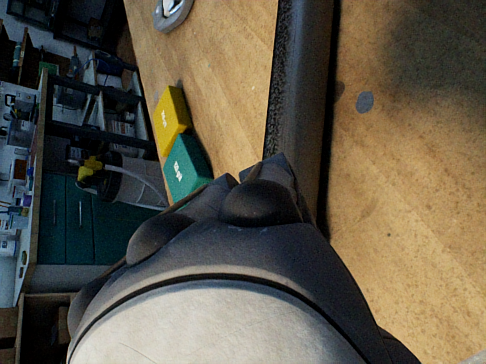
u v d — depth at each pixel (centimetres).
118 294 7.0
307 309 5.8
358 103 28.3
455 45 22.7
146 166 194.6
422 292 22.3
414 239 23.2
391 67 26.3
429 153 23.1
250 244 6.5
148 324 6.3
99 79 416.6
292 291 5.9
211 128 47.7
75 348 7.2
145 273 6.9
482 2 21.7
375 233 25.5
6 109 318.0
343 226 27.9
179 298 6.3
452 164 21.9
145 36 78.4
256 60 41.1
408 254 23.3
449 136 22.3
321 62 28.6
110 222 215.8
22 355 198.7
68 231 197.2
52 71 366.8
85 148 278.6
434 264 21.9
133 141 281.2
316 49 28.3
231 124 43.7
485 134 20.6
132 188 189.1
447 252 21.4
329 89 31.1
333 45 31.5
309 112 27.7
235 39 45.8
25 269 179.1
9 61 361.3
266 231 6.6
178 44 61.7
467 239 20.6
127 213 227.3
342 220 28.0
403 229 23.9
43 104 251.5
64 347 187.3
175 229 7.5
